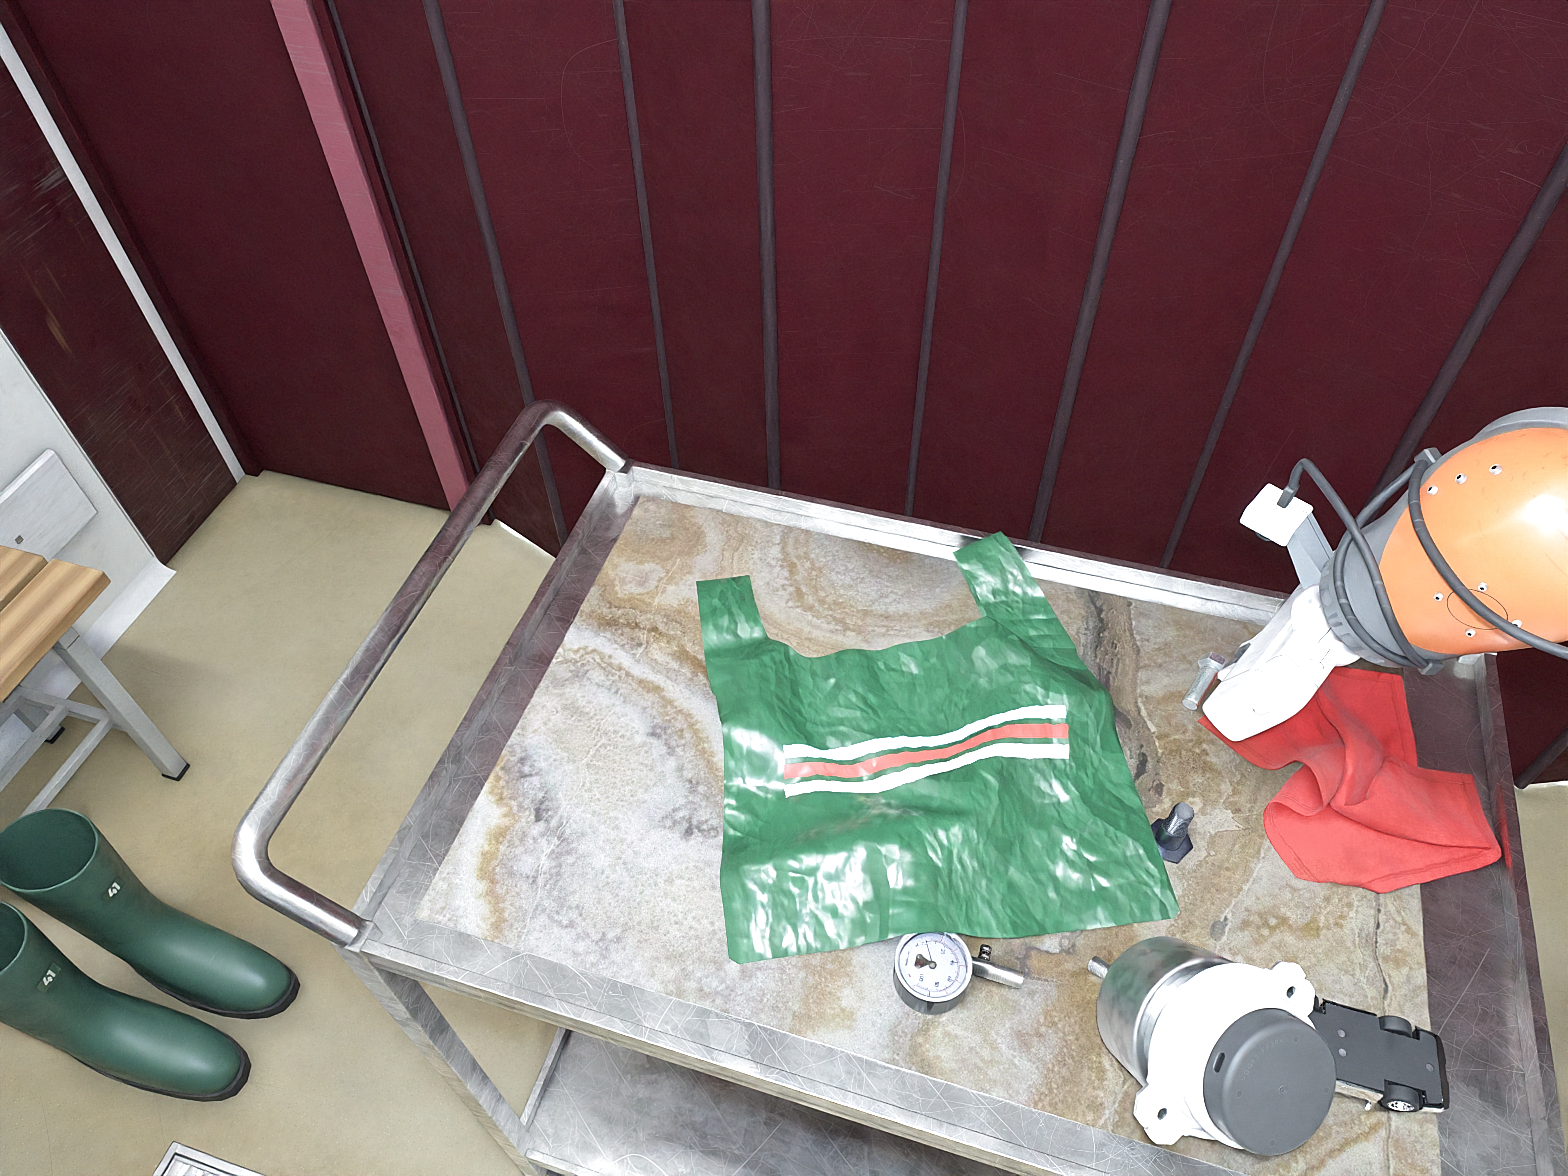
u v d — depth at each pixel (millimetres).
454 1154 1519
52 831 1495
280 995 1634
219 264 1962
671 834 881
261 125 1699
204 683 2050
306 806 1877
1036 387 1555
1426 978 797
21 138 1749
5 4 1651
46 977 1388
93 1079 1593
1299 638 795
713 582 1049
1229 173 1284
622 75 1459
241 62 1623
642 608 1034
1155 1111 670
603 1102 1334
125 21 1630
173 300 2074
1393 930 818
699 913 837
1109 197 1294
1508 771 883
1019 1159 707
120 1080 1573
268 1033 1631
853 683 958
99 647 2104
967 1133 717
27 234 1794
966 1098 750
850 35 1287
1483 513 628
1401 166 1228
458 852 874
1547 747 1762
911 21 1280
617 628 1019
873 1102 731
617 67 1453
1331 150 1265
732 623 1009
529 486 2082
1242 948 811
